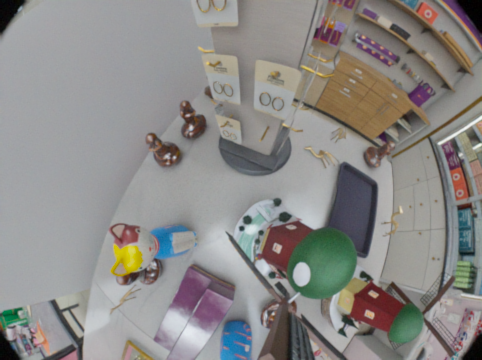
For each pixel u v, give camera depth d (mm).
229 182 331
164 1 140
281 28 69
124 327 180
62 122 125
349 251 79
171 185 331
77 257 214
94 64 129
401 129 1041
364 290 148
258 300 237
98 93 180
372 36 511
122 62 188
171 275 256
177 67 365
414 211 724
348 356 434
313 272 80
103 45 117
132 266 112
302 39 71
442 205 401
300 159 349
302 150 358
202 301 183
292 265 99
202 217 304
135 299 223
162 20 188
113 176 330
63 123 128
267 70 106
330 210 301
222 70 125
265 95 140
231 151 320
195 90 533
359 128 1374
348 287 187
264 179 332
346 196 309
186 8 207
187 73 427
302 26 60
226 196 320
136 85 270
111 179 325
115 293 221
